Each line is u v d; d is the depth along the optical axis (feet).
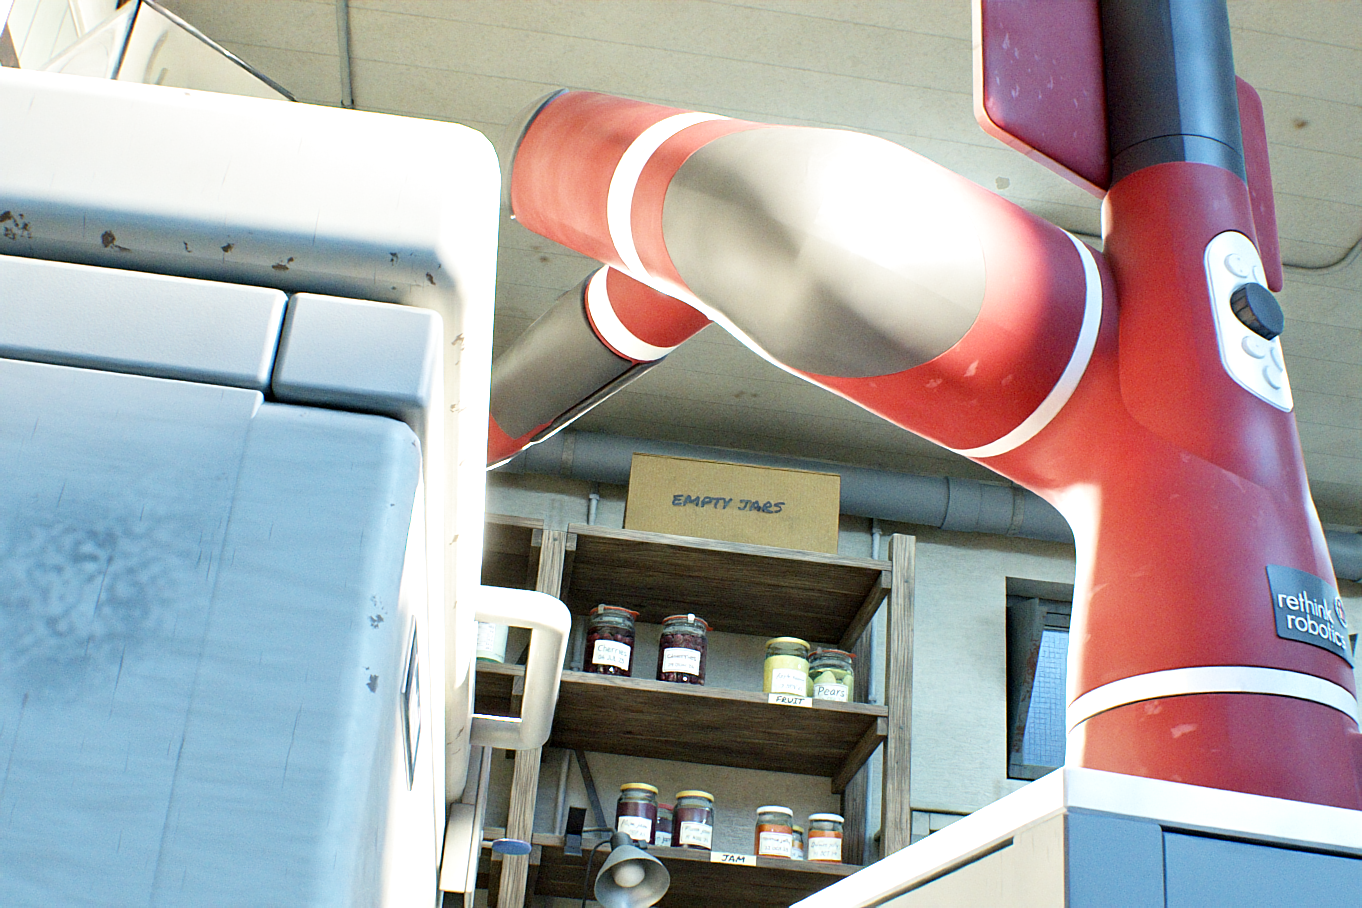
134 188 1.707
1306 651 2.423
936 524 12.273
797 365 2.780
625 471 11.996
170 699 1.490
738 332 2.831
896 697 10.329
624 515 11.577
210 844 1.436
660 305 4.235
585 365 4.509
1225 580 2.465
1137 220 2.909
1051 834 1.863
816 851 10.082
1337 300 10.269
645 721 10.687
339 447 1.621
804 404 11.959
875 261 2.611
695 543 10.626
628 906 9.246
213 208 1.708
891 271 2.619
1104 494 2.702
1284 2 8.008
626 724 10.771
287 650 1.524
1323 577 2.532
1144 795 1.885
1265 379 2.701
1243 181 2.963
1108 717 2.467
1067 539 12.323
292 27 8.727
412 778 2.065
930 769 11.714
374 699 1.533
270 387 1.663
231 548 1.560
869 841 11.361
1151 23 3.082
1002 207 2.817
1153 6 3.098
